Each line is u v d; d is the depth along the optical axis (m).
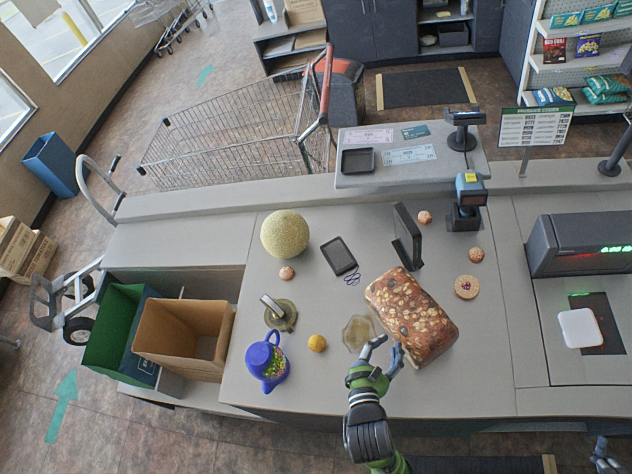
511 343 0.806
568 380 0.716
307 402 0.865
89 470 1.714
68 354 2.216
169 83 4.146
